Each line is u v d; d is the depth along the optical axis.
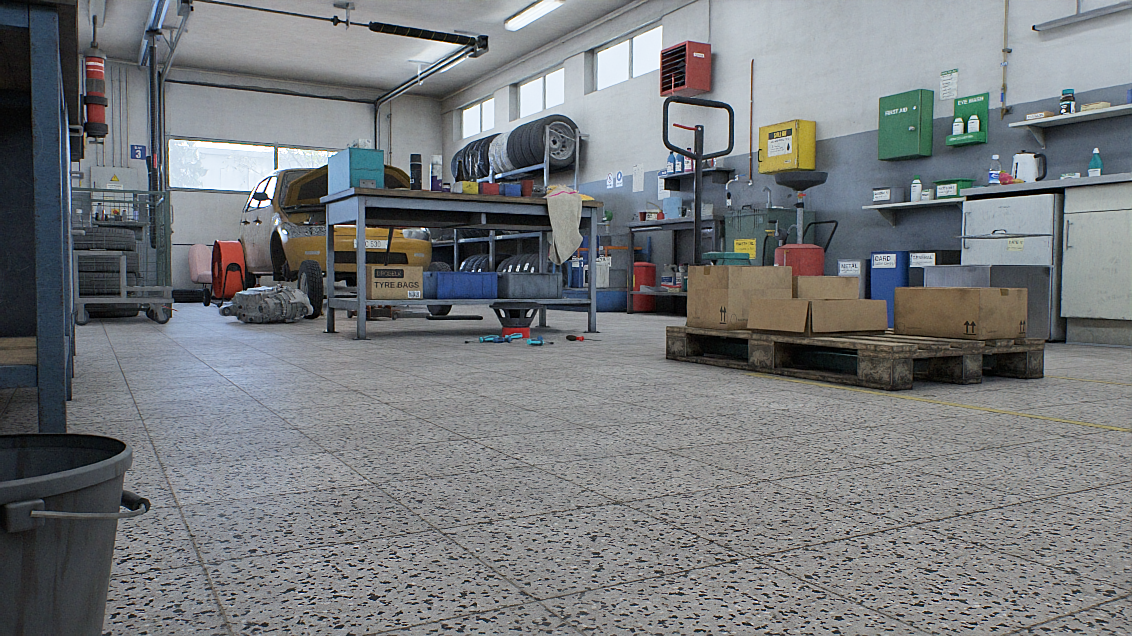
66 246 2.361
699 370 3.281
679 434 1.925
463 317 7.098
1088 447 1.804
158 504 1.308
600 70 10.317
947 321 3.049
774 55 7.515
